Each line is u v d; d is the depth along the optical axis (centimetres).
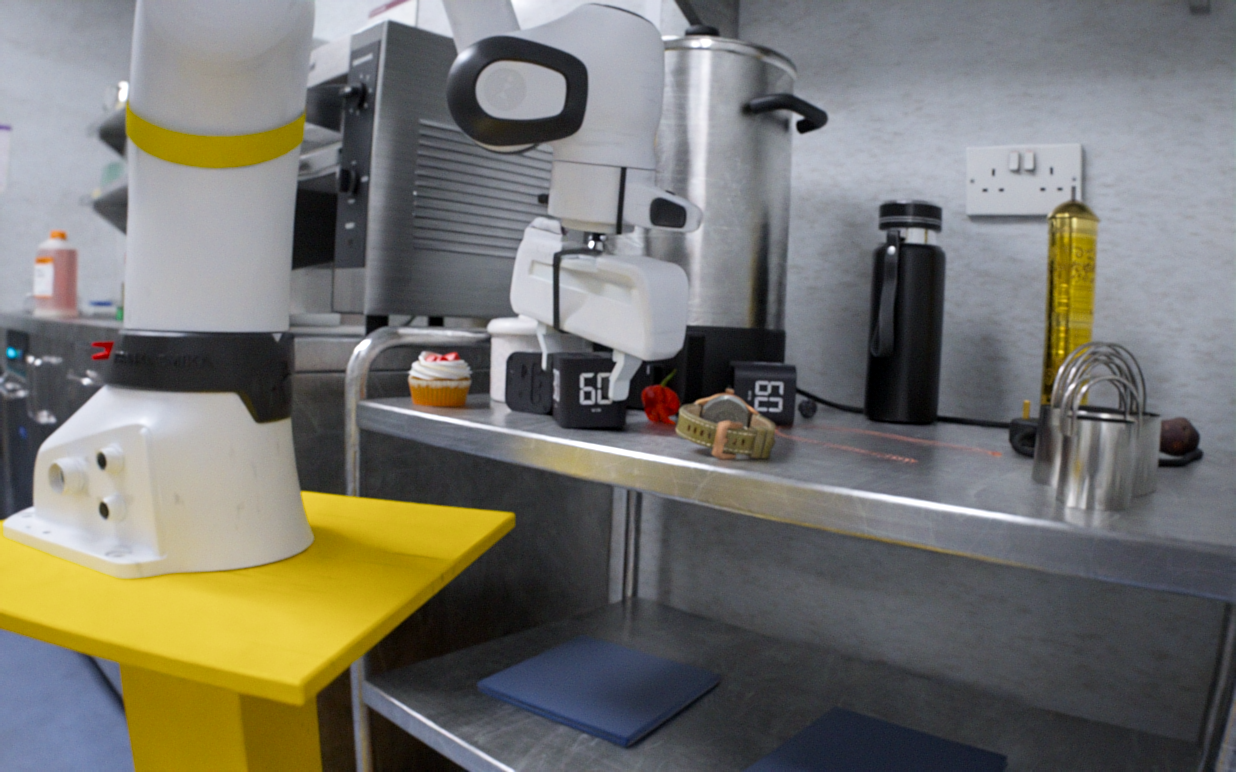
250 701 47.2
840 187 109.0
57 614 34.9
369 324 106.9
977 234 97.1
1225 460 66.0
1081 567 40.6
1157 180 82.5
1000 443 73.7
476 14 70.3
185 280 44.2
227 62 39.4
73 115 310.6
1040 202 90.7
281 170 47.0
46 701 159.4
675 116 85.6
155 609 37.7
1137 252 84.6
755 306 88.7
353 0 190.3
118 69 323.5
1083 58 86.9
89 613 35.8
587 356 72.5
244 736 46.3
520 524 121.5
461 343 96.0
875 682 94.5
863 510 49.0
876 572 107.1
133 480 43.8
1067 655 90.4
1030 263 92.9
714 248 86.3
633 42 62.8
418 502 106.9
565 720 81.7
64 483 44.9
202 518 44.6
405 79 103.7
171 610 37.9
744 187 86.7
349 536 55.1
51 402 169.6
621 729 79.3
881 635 106.6
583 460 64.0
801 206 112.9
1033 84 91.2
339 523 58.3
